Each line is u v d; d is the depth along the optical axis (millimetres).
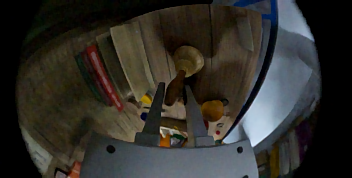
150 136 76
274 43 133
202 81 272
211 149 54
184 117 411
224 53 199
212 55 216
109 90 210
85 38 233
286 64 130
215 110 253
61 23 112
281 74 158
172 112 418
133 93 282
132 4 307
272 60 159
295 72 112
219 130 389
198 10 159
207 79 262
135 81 279
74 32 180
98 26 270
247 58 178
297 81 115
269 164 1386
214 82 259
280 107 211
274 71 171
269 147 1498
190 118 103
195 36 202
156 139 75
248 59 178
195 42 212
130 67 252
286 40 94
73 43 192
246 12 113
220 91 269
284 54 121
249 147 52
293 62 105
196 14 167
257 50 153
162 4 430
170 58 264
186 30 200
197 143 76
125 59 230
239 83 227
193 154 51
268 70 183
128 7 335
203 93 297
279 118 236
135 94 284
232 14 134
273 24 110
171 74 297
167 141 535
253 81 875
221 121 347
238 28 146
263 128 315
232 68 212
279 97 198
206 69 245
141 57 286
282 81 165
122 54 217
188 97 128
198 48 218
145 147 52
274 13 83
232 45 179
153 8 503
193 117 102
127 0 238
